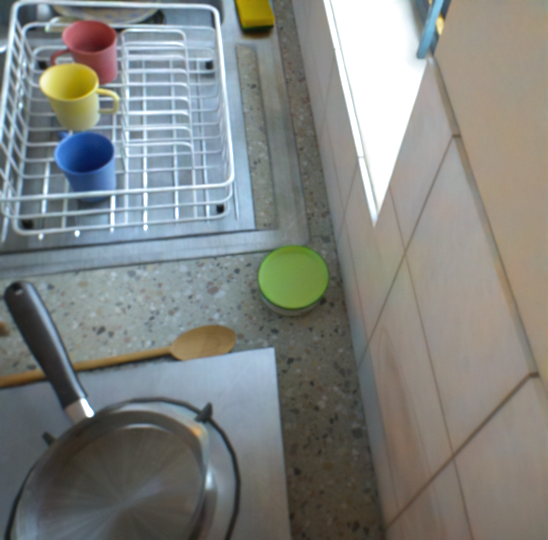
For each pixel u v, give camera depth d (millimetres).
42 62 1182
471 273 543
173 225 1076
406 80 1011
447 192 585
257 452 835
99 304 979
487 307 516
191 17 1573
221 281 1033
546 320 444
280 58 1319
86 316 966
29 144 1080
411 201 689
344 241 1036
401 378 763
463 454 586
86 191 1016
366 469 922
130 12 1538
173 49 1255
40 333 749
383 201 797
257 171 1161
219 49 1148
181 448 780
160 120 1187
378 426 883
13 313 751
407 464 759
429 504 688
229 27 1341
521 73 457
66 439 716
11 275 976
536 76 438
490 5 499
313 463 913
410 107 981
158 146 1155
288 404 949
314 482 900
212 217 1068
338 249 1087
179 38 1298
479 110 529
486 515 545
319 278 1035
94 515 731
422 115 639
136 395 845
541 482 449
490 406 522
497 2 488
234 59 1304
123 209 993
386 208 785
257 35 1345
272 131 1214
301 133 1228
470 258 543
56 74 1079
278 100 1259
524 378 462
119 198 1085
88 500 737
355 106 962
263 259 1024
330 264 1086
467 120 554
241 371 885
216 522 786
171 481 760
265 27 1355
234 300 1020
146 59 1228
